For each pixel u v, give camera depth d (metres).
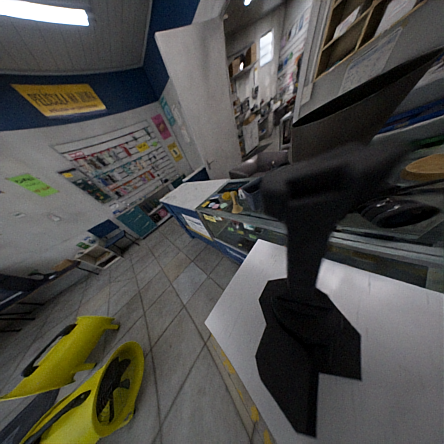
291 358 0.298
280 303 0.318
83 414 0.885
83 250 2.699
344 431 0.275
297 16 4.838
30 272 2.396
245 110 4.706
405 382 0.287
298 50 5.030
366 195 0.124
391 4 1.055
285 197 0.125
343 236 0.423
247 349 0.368
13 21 1.739
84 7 1.772
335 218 0.126
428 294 0.346
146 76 2.855
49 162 2.349
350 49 1.285
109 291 2.218
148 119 2.986
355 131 0.425
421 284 0.614
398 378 0.290
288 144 3.492
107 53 2.313
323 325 0.294
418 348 0.305
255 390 0.325
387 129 1.232
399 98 0.391
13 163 2.209
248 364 0.351
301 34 4.868
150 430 0.974
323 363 0.310
